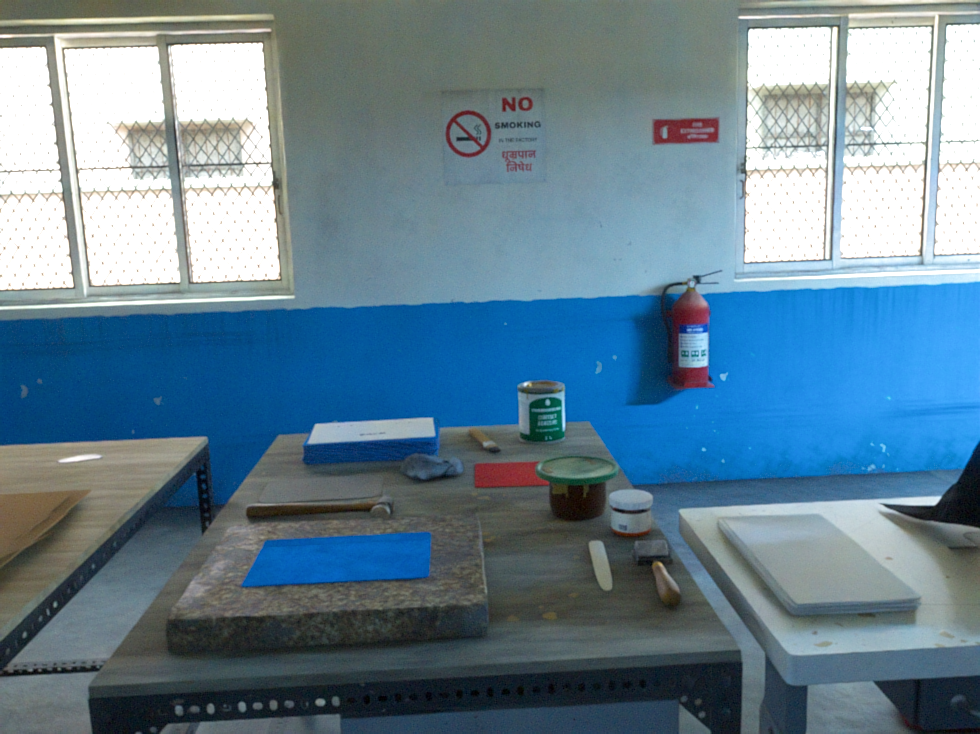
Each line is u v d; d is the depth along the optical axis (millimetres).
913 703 1134
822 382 4157
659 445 4172
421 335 4024
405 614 1141
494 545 1464
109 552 1608
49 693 2511
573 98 3873
